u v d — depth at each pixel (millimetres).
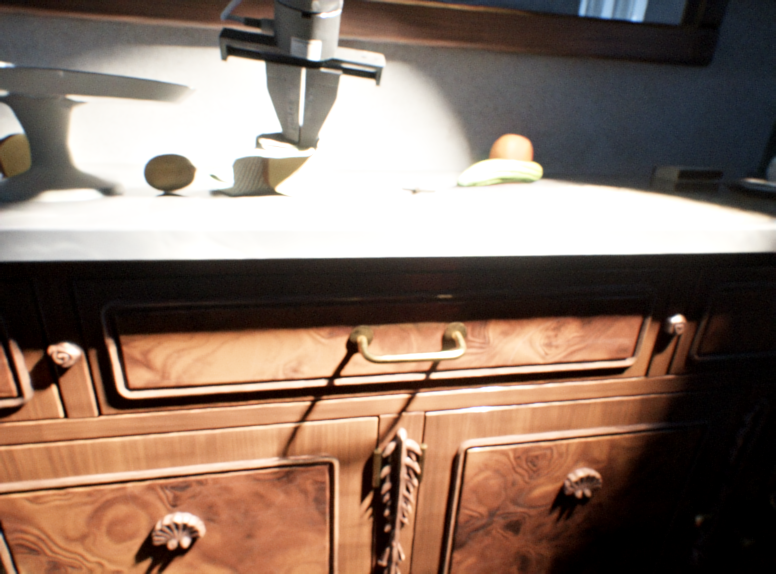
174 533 470
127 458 439
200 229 342
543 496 563
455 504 540
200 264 382
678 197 616
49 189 417
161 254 344
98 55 723
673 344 513
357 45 785
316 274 407
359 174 746
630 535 625
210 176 558
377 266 412
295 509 497
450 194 561
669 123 946
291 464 478
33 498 432
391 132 850
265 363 423
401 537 549
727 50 910
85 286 371
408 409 479
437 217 412
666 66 899
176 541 472
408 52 804
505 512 561
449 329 443
